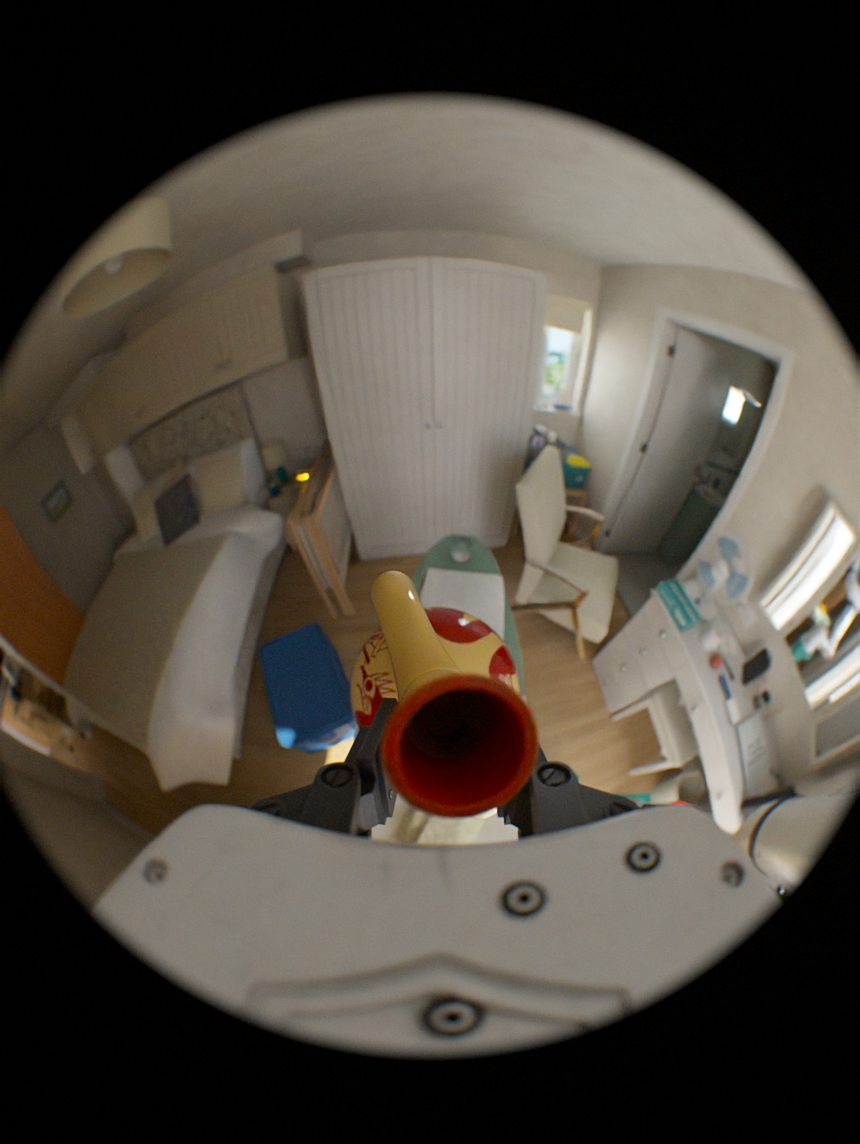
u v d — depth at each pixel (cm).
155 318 55.3
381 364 110.2
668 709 87.4
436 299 85.9
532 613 180.7
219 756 86.6
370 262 66.8
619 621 171.8
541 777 5.6
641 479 155.9
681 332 69.4
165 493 134.4
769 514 52.8
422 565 89.3
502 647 21.0
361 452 147.0
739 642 73.6
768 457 46.1
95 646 81.5
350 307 84.3
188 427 141.7
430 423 138.4
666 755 80.1
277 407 160.7
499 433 146.7
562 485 149.6
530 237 72.9
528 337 102.0
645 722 121.3
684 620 80.2
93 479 128.7
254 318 83.6
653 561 211.1
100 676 69.3
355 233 71.9
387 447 147.1
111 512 165.9
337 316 86.7
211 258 41.2
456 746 7.7
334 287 74.3
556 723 130.9
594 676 147.0
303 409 167.1
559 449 175.1
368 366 110.0
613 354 125.0
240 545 146.9
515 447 154.4
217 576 123.9
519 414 137.6
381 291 80.2
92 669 70.6
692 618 79.2
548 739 125.4
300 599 192.5
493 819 41.7
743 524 69.6
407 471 160.9
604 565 158.7
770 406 34.4
